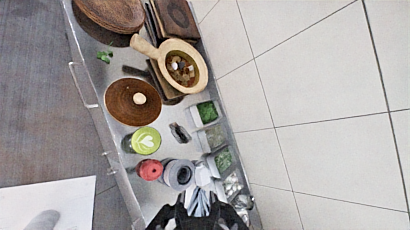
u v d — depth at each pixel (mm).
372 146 366
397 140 332
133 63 472
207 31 646
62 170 866
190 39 621
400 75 304
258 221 718
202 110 623
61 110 913
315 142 460
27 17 876
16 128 770
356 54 343
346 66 361
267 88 524
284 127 519
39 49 890
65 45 986
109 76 414
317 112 434
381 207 386
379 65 322
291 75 457
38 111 841
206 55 658
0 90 754
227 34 579
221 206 215
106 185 1005
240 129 668
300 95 454
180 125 559
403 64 297
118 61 440
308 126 462
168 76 448
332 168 445
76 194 881
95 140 1009
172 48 507
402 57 295
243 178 709
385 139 346
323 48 383
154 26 558
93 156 985
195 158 581
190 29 596
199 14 651
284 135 527
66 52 983
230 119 695
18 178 744
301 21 401
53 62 927
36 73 863
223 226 589
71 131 929
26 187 750
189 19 606
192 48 553
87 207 905
